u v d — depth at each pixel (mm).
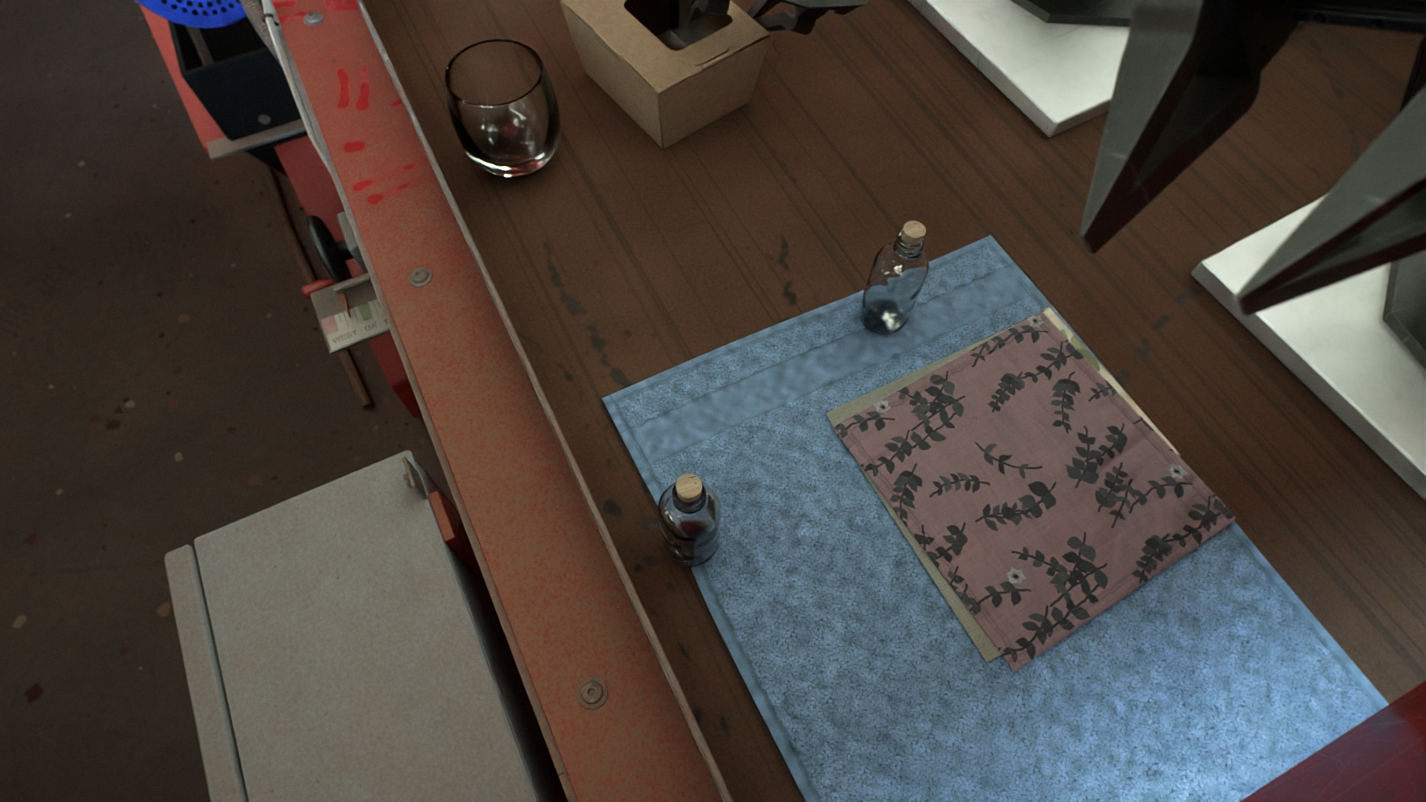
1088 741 468
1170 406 575
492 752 471
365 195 662
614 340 602
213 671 495
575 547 522
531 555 520
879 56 745
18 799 1260
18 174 1865
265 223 1795
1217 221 653
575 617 501
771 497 539
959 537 523
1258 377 585
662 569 521
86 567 1432
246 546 530
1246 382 584
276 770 467
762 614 503
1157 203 662
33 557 1441
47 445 1543
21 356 1636
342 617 508
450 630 504
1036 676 485
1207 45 211
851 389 577
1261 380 584
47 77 2015
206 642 502
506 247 644
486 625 556
